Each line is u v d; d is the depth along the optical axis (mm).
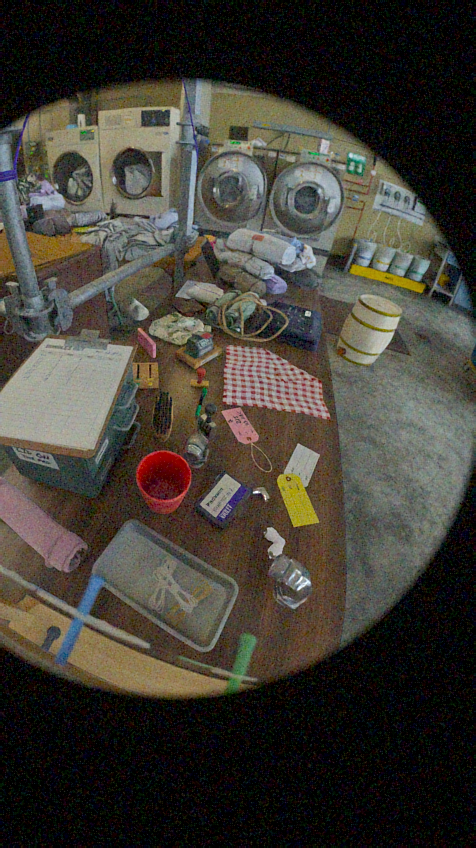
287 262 1296
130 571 463
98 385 511
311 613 415
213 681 322
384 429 1713
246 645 149
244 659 144
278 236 1456
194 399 800
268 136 3692
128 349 604
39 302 773
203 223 3437
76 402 476
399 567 1065
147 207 3592
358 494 1363
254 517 549
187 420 738
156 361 931
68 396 486
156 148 3070
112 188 3562
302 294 1445
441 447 1600
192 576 462
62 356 574
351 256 4088
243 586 452
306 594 372
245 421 744
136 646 378
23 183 2524
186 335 1020
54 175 3635
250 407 786
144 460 534
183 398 801
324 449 683
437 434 1687
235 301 1132
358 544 1166
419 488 1379
